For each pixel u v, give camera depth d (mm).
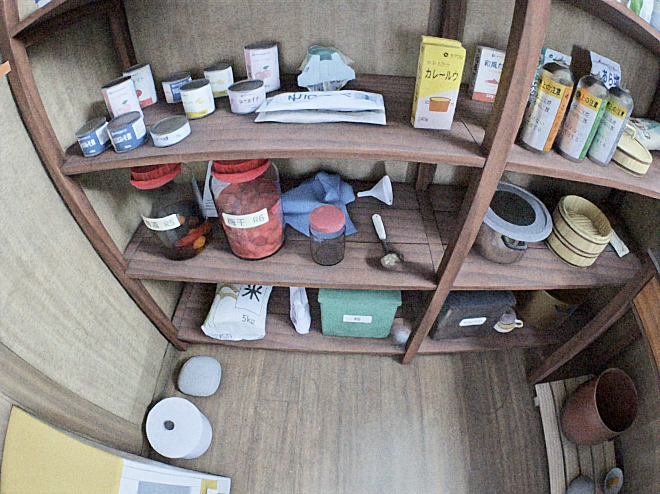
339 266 849
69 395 604
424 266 846
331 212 782
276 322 1216
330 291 993
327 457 980
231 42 750
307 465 959
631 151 505
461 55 460
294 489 898
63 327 626
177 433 894
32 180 509
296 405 1113
